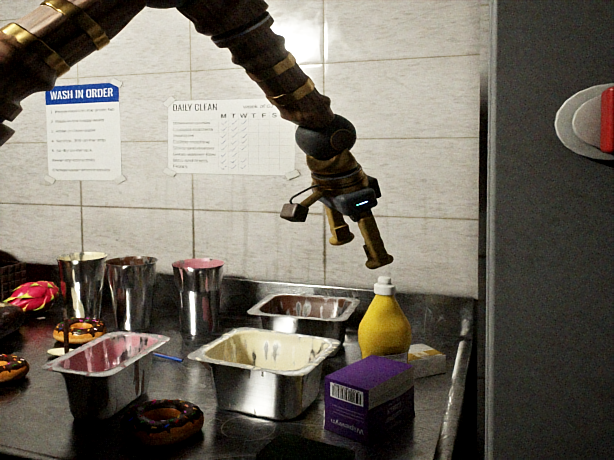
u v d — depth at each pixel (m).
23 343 1.113
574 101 0.287
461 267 1.134
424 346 0.993
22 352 1.063
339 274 1.220
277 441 0.685
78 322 1.157
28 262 1.493
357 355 1.039
